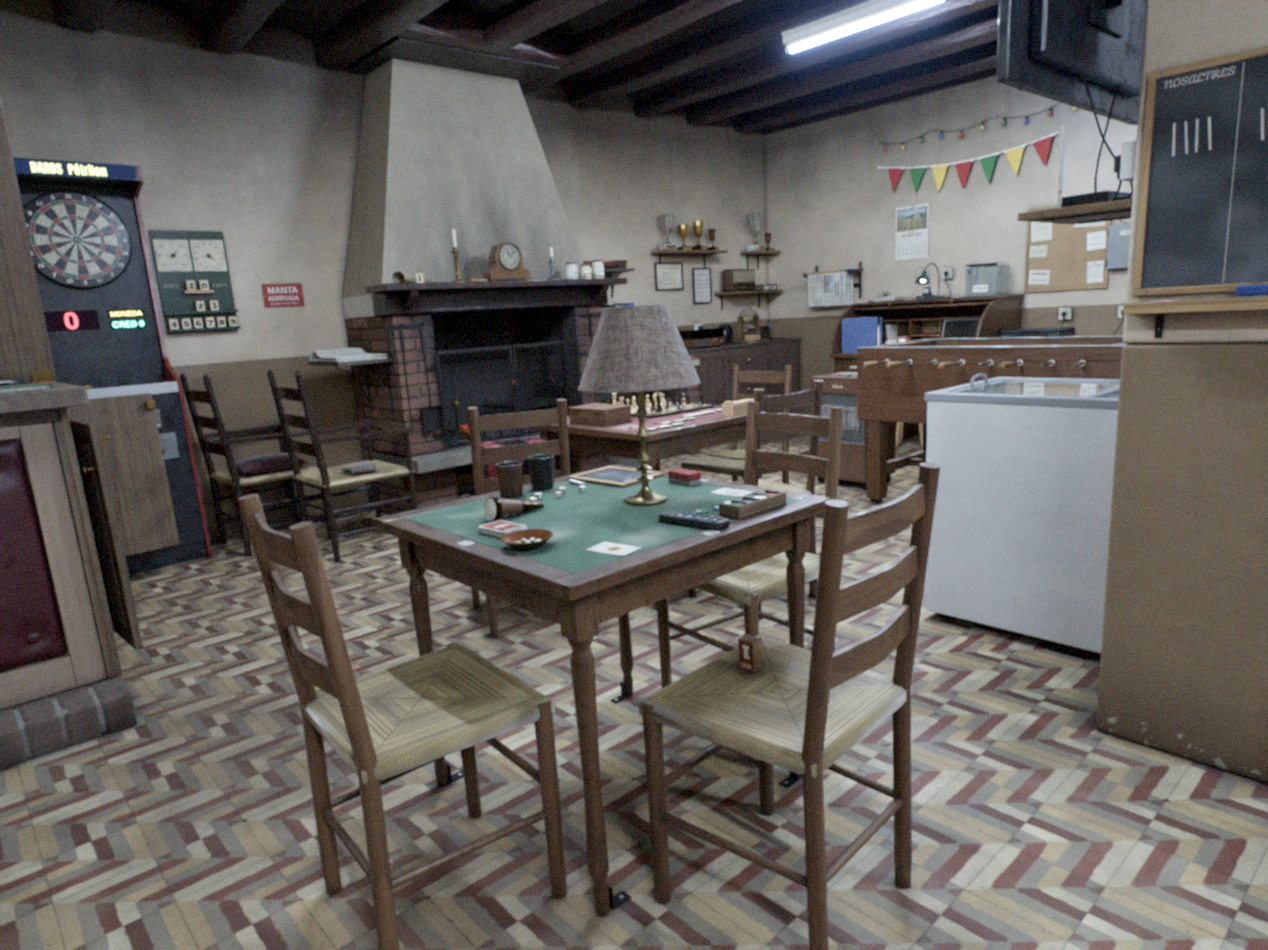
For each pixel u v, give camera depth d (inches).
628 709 97.22
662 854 64.00
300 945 62.96
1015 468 104.35
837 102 258.47
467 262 199.70
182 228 176.76
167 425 167.17
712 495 79.16
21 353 110.98
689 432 126.22
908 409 176.77
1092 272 227.07
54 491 98.02
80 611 101.32
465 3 176.49
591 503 78.86
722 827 74.16
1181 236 72.20
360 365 201.18
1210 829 69.94
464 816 78.11
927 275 263.15
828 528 47.95
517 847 73.10
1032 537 104.38
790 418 96.43
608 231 256.91
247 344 188.55
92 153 164.35
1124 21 84.02
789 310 307.44
